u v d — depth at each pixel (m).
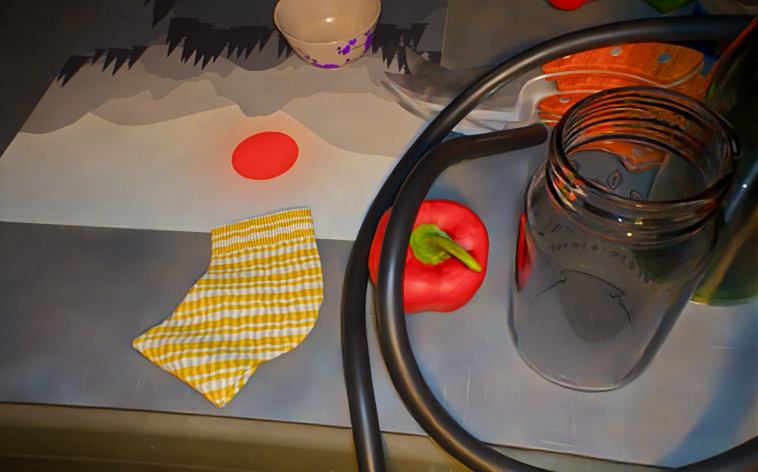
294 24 0.601
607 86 0.488
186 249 0.488
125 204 0.517
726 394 0.389
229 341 0.421
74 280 0.478
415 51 0.608
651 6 0.620
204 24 0.659
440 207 0.403
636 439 0.376
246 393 0.412
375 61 0.604
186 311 0.439
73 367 0.435
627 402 0.389
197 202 0.513
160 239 0.496
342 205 0.499
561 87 0.502
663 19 0.455
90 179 0.537
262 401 0.408
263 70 0.609
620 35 0.469
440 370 0.410
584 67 0.487
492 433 0.384
